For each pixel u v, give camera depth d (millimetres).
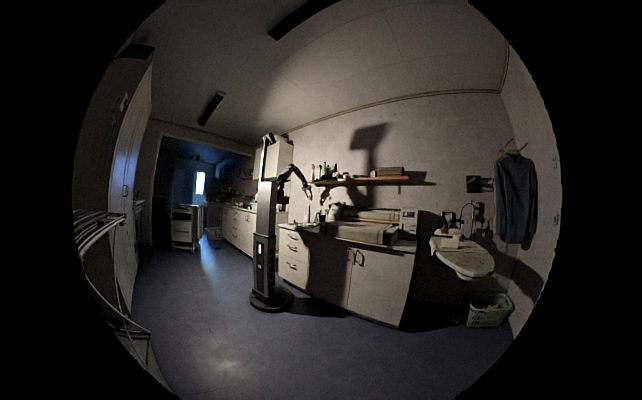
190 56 883
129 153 762
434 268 1237
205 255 2221
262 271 1285
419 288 1294
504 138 808
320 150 2315
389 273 1029
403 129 1564
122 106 399
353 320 1141
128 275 636
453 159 1213
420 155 1440
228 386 343
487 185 971
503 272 719
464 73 845
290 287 1712
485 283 839
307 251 1549
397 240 1206
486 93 873
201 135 2693
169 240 2429
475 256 486
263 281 1274
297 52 1098
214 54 968
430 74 1072
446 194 1251
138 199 1529
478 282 897
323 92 1707
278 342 833
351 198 1931
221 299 1217
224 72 1258
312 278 1477
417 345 704
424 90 1335
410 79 1238
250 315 1092
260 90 1663
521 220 543
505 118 759
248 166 3782
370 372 555
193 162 5111
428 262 1288
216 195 4624
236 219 2712
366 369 587
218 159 5121
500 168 710
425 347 655
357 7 584
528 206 489
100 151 330
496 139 880
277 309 1210
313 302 1433
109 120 344
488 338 371
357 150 1928
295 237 1673
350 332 983
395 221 1406
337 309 1320
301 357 712
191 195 5104
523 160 528
